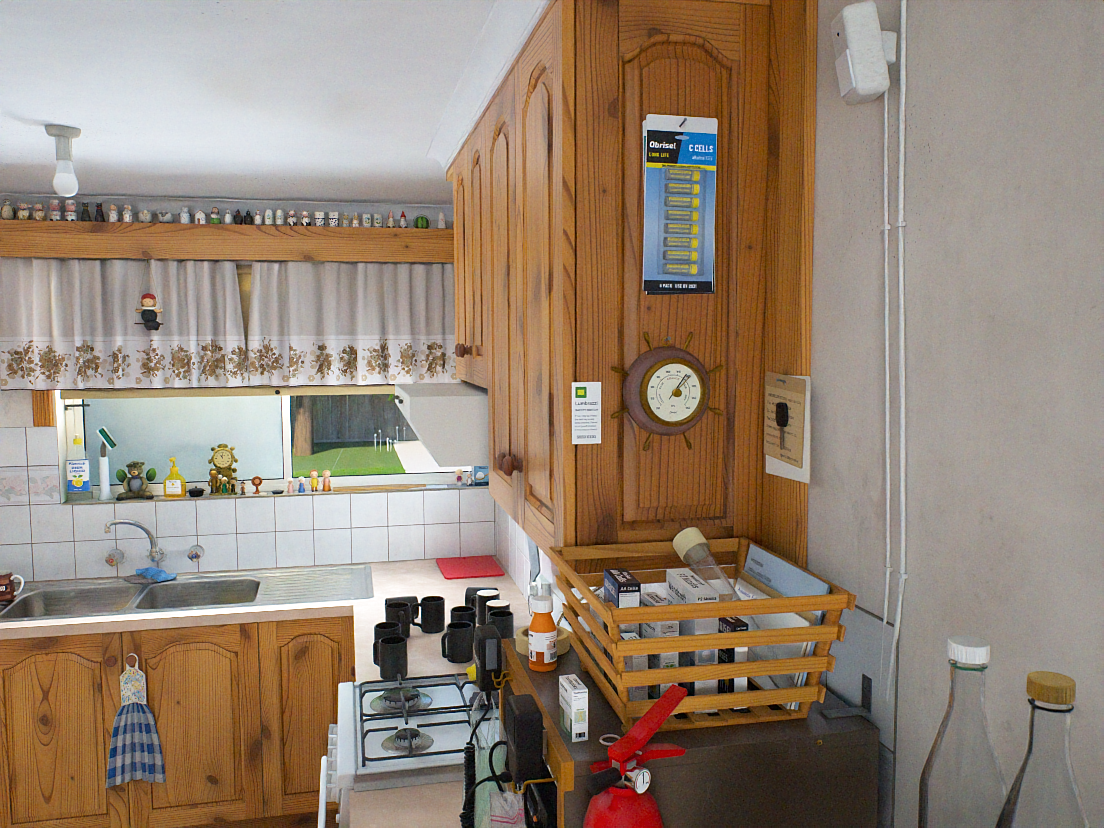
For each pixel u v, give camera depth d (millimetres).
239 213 3581
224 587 3692
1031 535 879
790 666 1097
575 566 1362
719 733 1091
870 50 1048
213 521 3783
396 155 2781
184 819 3266
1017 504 896
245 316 3734
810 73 1248
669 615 1044
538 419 1508
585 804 1028
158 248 3513
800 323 1276
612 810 954
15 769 3134
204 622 3208
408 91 2055
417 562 3940
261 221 3601
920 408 1044
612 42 1302
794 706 1132
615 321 1336
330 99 2122
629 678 1057
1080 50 807
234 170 3019
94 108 2196
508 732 1107
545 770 1240
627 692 1068
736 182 1362
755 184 1366
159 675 3207
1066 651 839
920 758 1059
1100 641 801
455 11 1551
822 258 1249
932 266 1017
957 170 972
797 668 1100
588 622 1147
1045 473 859
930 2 1010
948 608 1003
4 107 2182
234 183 3274
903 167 1059
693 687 1121
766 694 1102
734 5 1336
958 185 971
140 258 3511
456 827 1812
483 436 2048
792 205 1289
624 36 1305
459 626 2785
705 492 1390
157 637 3195
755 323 1384
